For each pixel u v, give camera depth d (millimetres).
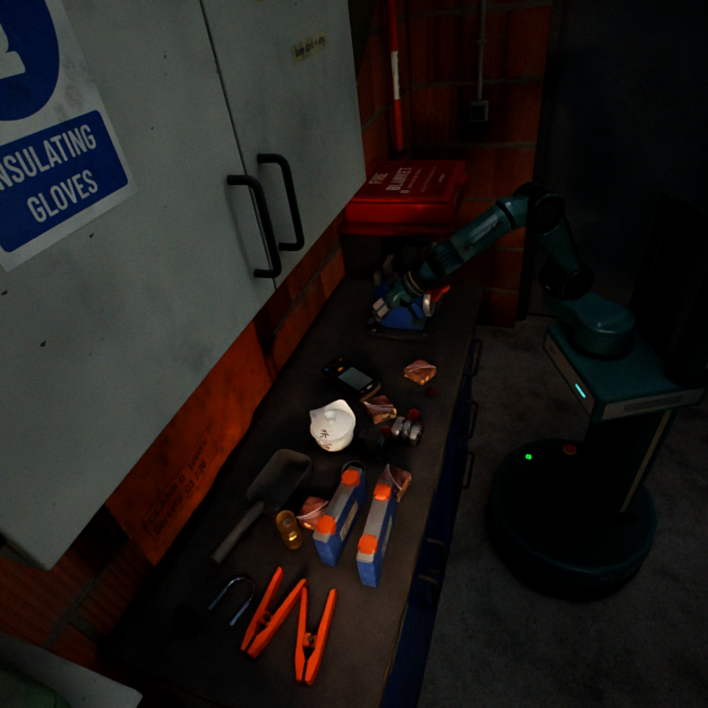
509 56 1823
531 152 2028
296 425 1054
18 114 302
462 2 1758
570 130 2052
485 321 2673
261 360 926
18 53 297
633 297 1145
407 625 891
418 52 1912
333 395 1114
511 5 1720
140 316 427
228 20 487
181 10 424
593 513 1510
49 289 340
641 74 1845
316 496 906
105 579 728
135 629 750
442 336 1238
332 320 1348
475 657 1453
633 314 1069
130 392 427
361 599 749
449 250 974
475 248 973
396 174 1525
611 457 1364
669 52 1773
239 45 510
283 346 1206
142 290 425
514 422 2153
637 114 1935
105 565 727
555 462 1677
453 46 1861
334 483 925
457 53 1872
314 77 685
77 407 375
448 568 1677
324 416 949
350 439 968
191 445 748
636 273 2371
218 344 547
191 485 756
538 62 1807
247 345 869
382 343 1243
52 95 322
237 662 697
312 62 673
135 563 788
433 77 1955
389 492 784
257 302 617
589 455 1499
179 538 868
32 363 334
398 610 730
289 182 582
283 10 584
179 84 434
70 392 367
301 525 862
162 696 902
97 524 703
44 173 324
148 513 676
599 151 2069
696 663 1371
